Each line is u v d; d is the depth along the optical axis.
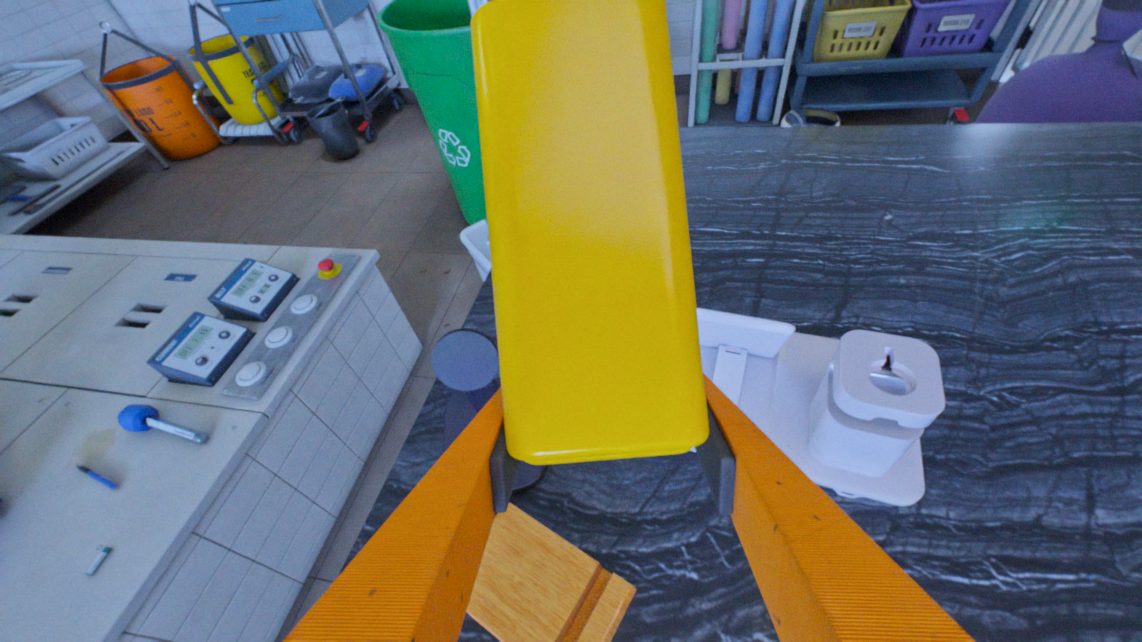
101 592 0.787
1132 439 0.391
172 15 2.872
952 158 0.663
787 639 0.050
